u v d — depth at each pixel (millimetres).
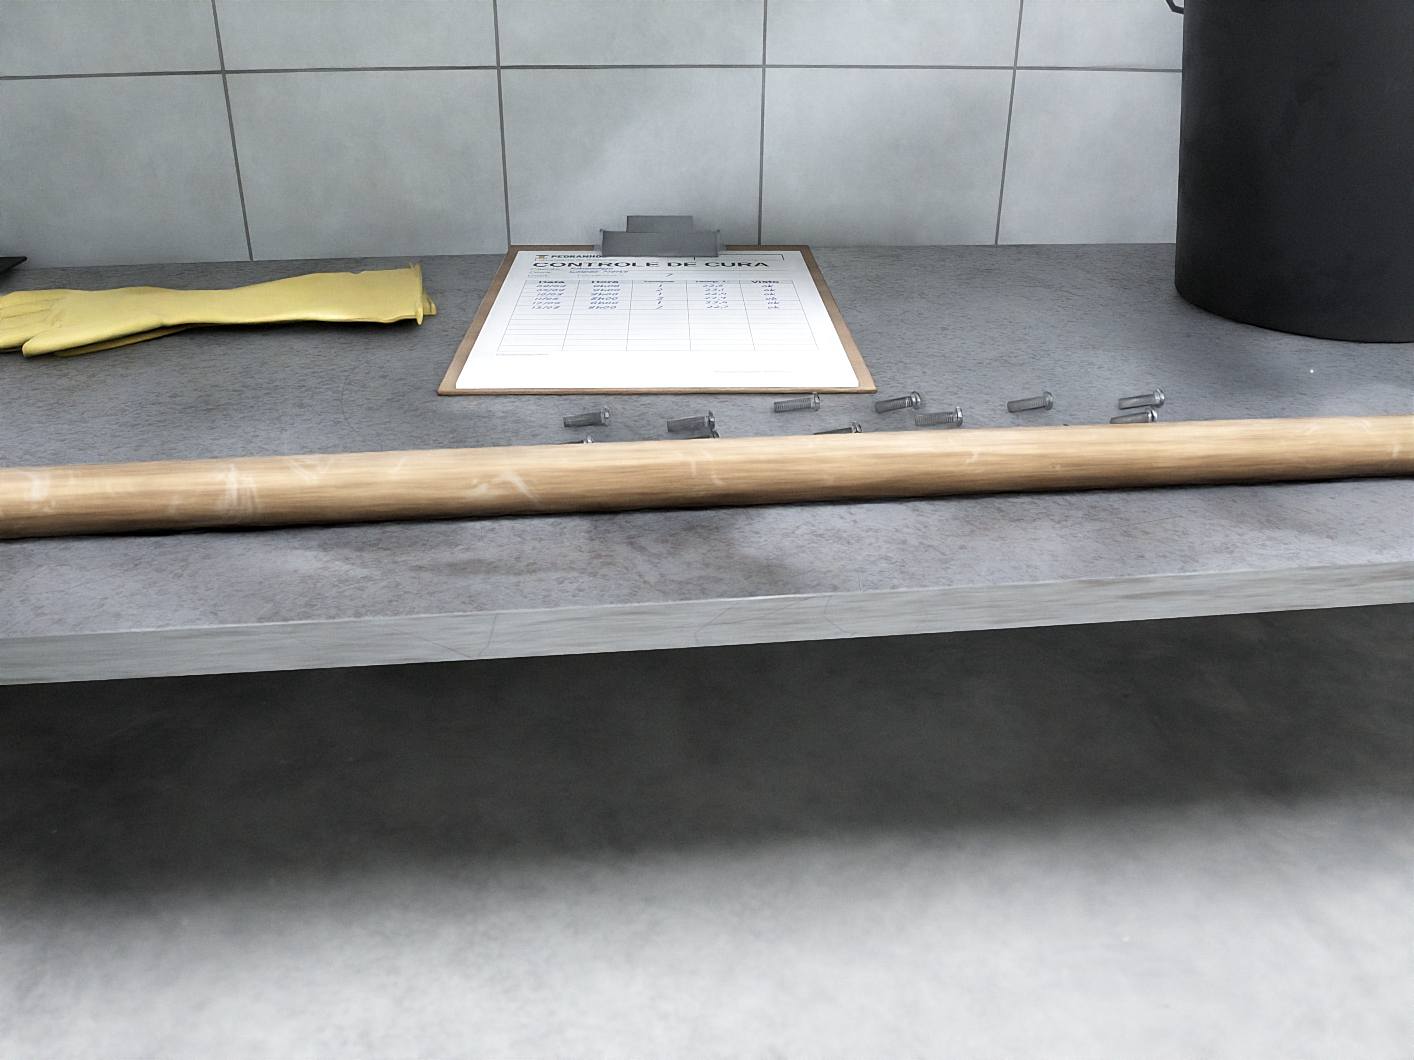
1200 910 657
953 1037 580
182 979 605
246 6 830
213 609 415
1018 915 654
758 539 469
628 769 768
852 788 753
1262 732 809
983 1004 598
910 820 726
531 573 442
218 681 853
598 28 868
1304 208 690
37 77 832
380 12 844
